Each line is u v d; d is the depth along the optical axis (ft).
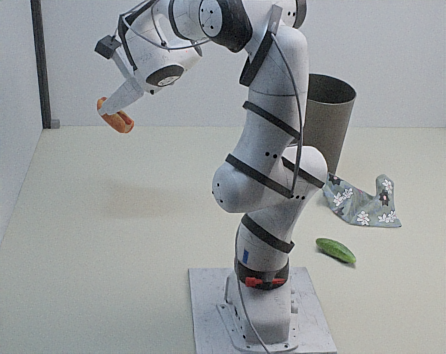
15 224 5.551
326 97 6.523
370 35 7.168
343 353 4.280
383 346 4.354
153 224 5.630
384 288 4.928
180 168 6.610
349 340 4.395
